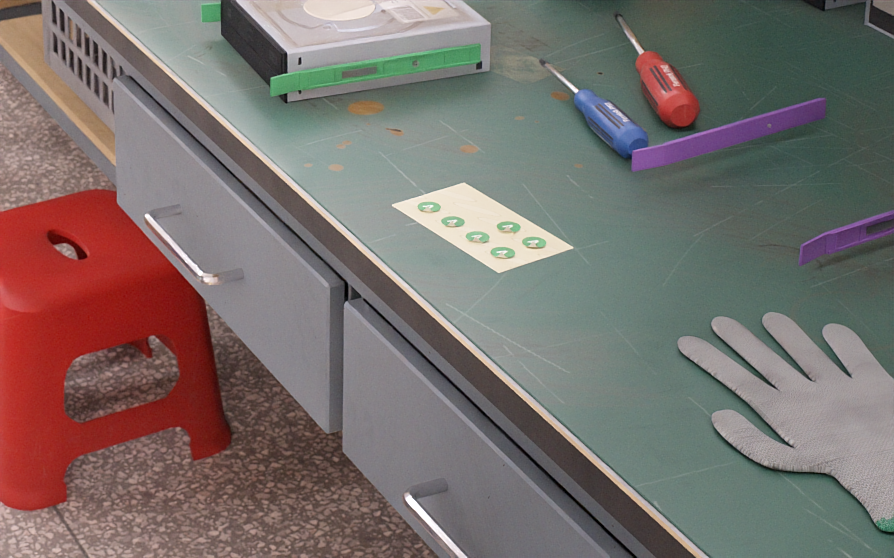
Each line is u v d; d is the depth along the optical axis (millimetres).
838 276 1379
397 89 1668
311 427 2684
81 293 2510
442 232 1448
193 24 1801
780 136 1572
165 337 2768
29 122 3543
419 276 1394
